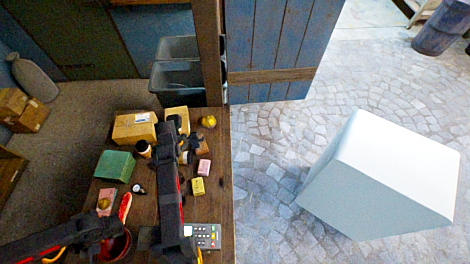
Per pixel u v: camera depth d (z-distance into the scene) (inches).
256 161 77.98
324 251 61.95
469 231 64.01
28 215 69.47
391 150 41.53
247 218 67.46
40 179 76.09
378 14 128.71
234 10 30.85
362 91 95.26
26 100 83.99
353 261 60.42
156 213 36.90
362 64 104.88
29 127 83.79
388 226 46.65
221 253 33.32
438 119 86.11
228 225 35.49
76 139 84.91
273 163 77.52
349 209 51.56
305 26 33.81
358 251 61.76
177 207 20.27
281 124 86.52
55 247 22.46
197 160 42.11
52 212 69.77
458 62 104.04
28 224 67.98
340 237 63.78
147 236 31.03
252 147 81.17
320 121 86.91
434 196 36.62
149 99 95.47
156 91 51.52
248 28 33.40
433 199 36.35
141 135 41.81
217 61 38.54
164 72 59.70
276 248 62.75
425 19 124.56
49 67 95.26
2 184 71.38
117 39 84.78
